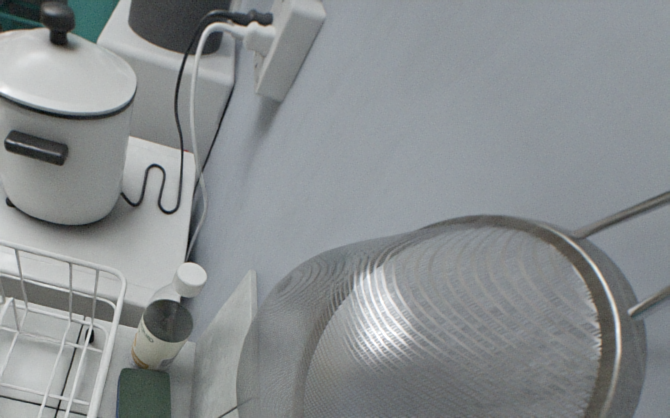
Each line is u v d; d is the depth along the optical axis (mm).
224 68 629
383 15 206
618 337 59
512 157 112
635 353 58
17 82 351
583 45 100
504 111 118
